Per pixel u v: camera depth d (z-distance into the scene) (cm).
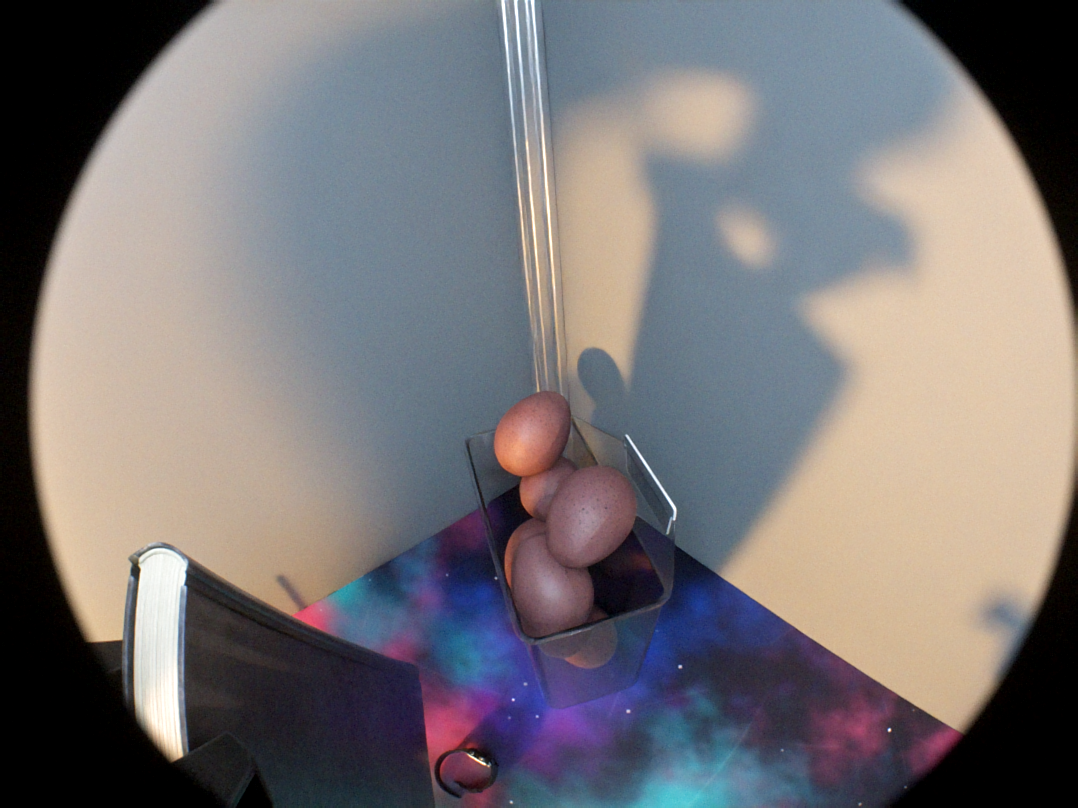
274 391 36.5
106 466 26.2
